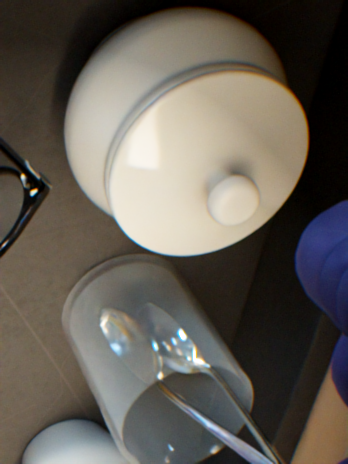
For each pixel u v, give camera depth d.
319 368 0.591
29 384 0.631
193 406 0.563
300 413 0.608
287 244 0.593
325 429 0.605
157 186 0.480
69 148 0.504
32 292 0.594
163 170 0.476
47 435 0.646
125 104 0.475
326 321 0.572
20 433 0.652
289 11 0.535
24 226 0.507
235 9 0.528
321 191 0.563
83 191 0.518
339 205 0.143
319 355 0.585
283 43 0.545
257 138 0.478
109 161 0.479
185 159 0.474
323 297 0.140
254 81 0.468
